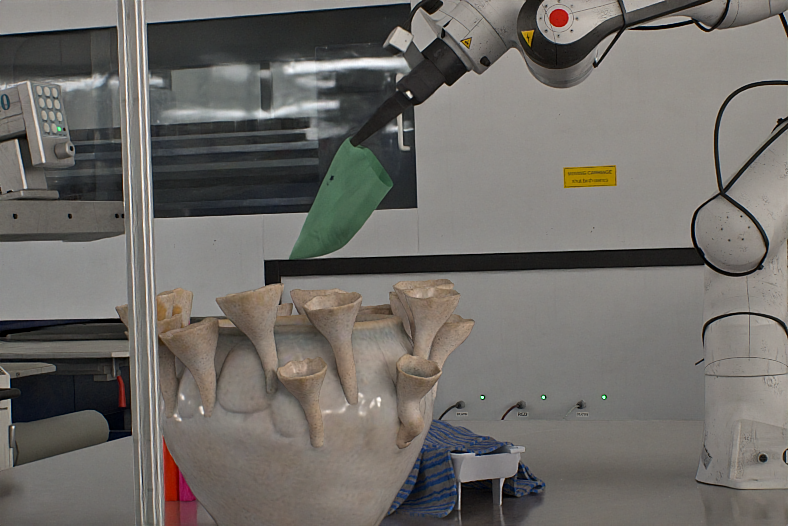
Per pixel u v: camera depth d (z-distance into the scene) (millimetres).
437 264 4444
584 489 2336
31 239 3762
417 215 4459
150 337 1602
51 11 4782
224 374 1799
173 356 1843
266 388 1777
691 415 4258
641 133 4269
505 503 2238
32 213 3680
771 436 2310
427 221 4450
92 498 2408
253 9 4590
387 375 1825
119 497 2408
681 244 4244
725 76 4200
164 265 4691
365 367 1810
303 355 1798
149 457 1601
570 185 4328
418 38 4446
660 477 2424
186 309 1959
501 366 4409
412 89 2246
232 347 1816
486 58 2273
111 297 4745
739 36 4187
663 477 2423
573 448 2774
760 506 2150
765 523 2028
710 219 2269
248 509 1828
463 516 2147
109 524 2180
